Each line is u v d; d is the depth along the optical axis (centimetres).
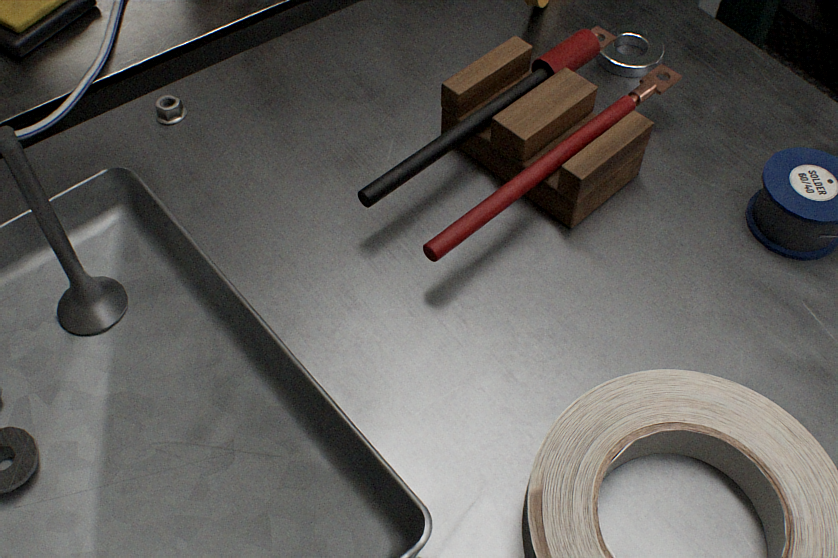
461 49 55.3
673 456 38.6
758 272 44.7
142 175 48.8
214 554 35.7
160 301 43.3
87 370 40.9
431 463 38.4
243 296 40.3
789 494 34.9
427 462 38.5
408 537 35.7
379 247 45.7
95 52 55.3
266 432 39.0
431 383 40.8
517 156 46.1
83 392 40.2
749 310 43.3
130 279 44.1
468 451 38.8
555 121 46.0
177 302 43.3
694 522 36.8
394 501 35.7
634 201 47.6
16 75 54.0
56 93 53.0
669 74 49.7
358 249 45.6
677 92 52.9
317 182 48.4
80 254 45.1
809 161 45.0
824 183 44.0
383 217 46.9
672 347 42.0
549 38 55.9
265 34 62.5
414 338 42.3
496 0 58.3
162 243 45.1
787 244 45.0
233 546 35.9
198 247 41.9
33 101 52.6
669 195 47.8
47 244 44.9
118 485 37.5
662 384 38.0
